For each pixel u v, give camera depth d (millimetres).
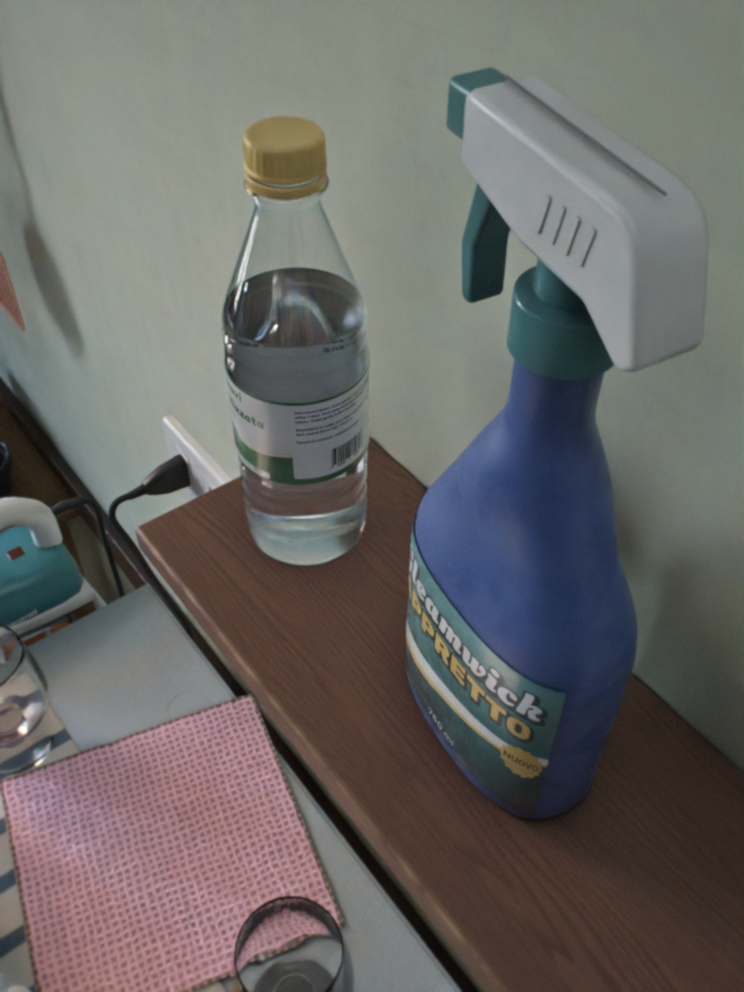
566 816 402
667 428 365
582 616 315
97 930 802
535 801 382
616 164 237
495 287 310
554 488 299
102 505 1281
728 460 347
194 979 775
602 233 232
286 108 483
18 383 1384
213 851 850
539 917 373
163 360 812
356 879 836
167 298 739
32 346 1201
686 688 426
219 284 647
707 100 290
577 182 234
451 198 409
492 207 281
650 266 227
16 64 784
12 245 1058
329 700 440
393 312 486
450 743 407
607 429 393
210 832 862
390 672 450
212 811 876
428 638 387
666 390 356
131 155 672
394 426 537
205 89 543
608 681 330
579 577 310
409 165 422
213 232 618
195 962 784
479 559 333
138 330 831
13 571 1003
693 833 397
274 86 483
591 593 313
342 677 448
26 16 719
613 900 378
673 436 364
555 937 368
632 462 389
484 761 385
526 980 357
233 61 505
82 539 1524
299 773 1020
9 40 772
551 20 324
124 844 852
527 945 366
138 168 672
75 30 655
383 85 412
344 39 420
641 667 447
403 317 480
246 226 576
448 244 424
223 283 641
